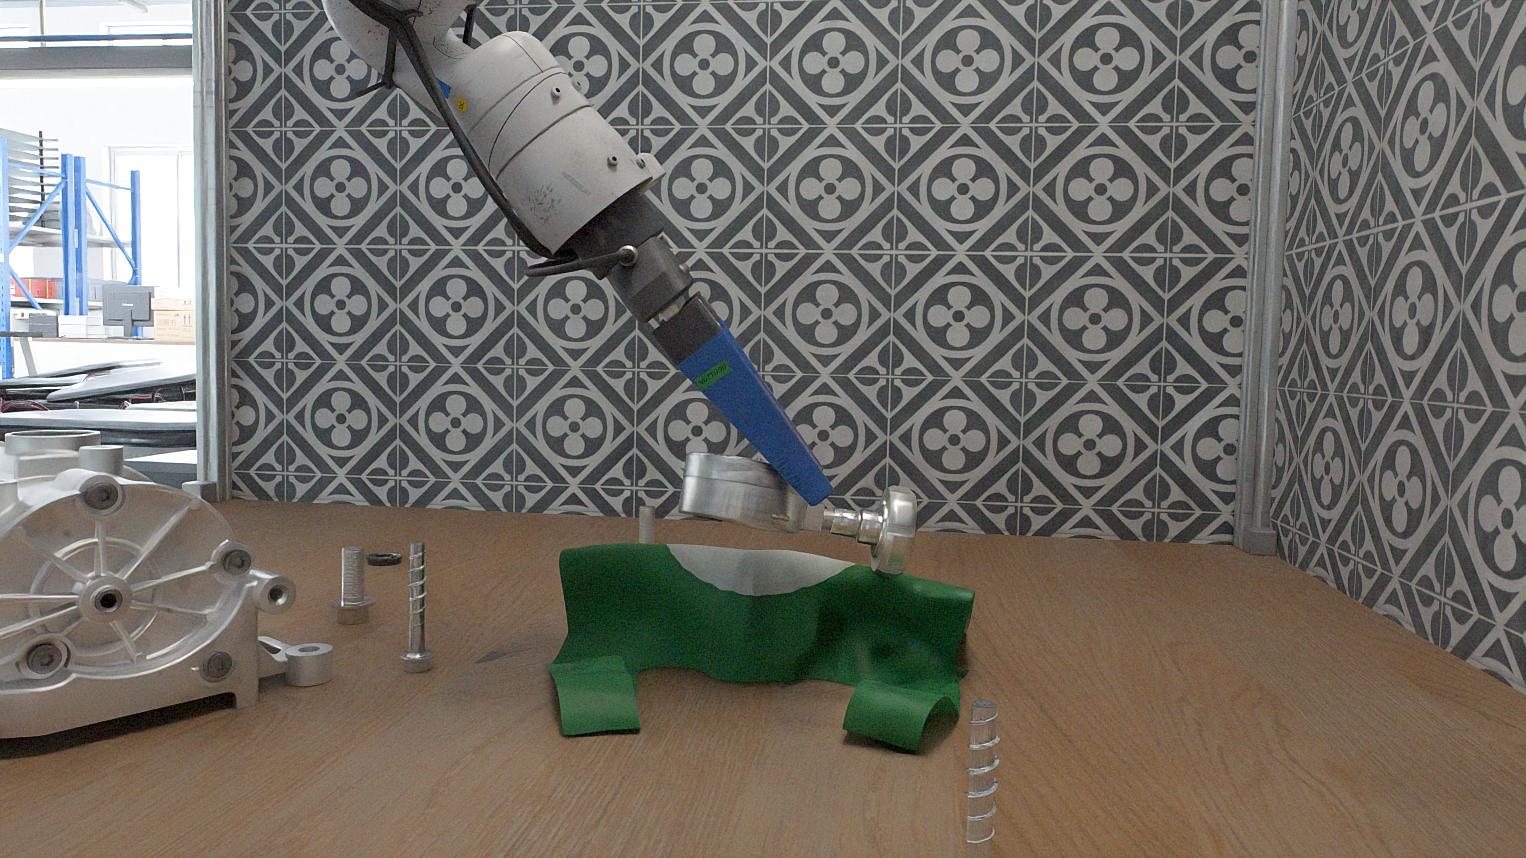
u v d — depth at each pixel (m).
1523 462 0.691
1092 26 1.190
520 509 1.318
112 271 10.033
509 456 1.315
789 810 0.485
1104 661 0.733
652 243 0.577
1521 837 0.475
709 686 0.659
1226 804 0.503
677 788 0.506
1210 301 1.190
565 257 0.608
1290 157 1.140
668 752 0.551
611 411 1.294
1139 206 1.194
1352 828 0.480
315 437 1.350
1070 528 1.226
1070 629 0.817
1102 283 1.205
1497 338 0.726
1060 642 0.779
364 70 1.311
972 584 0.967
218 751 0.538
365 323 1.331
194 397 4.389
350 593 0.783
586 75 1.273
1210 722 0.615
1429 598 0.808
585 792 0.499
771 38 1.240
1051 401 1.221
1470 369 0.760
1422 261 0.837
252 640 0.603
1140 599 0.923
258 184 1.340
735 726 0.591
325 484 1.352
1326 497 1.012
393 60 0.572
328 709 0.603
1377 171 0.923
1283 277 1.149
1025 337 1.220
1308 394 1.066
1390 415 0.884
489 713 0.602
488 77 0.560
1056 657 0.740
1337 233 1.006
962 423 1.236
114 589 0.545
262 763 0.524
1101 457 1.217
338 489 1.350
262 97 1.332
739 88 1.248
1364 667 0.733
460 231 1.307
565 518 1.279
